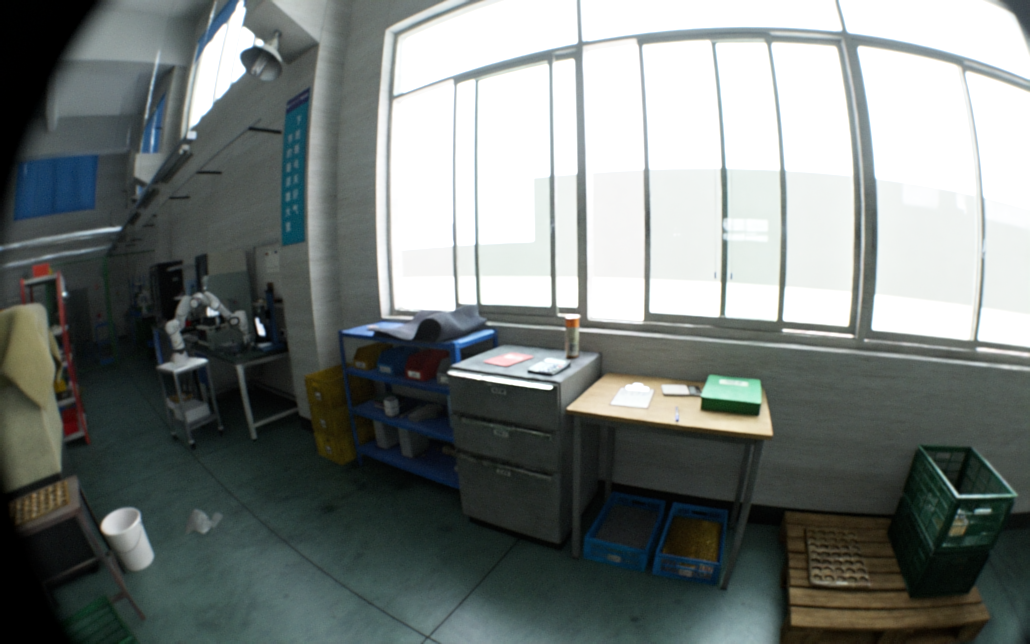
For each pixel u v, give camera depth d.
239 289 3.214
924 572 0.953
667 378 1.975
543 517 1.800
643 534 1.846
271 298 3.040
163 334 4.375
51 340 1.215
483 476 1.904
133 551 1.137
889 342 1.570
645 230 2.002
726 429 1.358
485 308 2.528
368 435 2.839
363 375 2.394
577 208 2.186
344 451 2.622
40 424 0.797
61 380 2.173
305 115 2.447
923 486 1.173
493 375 1.775
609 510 2.082
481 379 1.743
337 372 2.869
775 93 1.568
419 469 2.371
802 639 1.069
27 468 0.681
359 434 2.750
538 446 1.727
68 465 1.163
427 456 2.544
